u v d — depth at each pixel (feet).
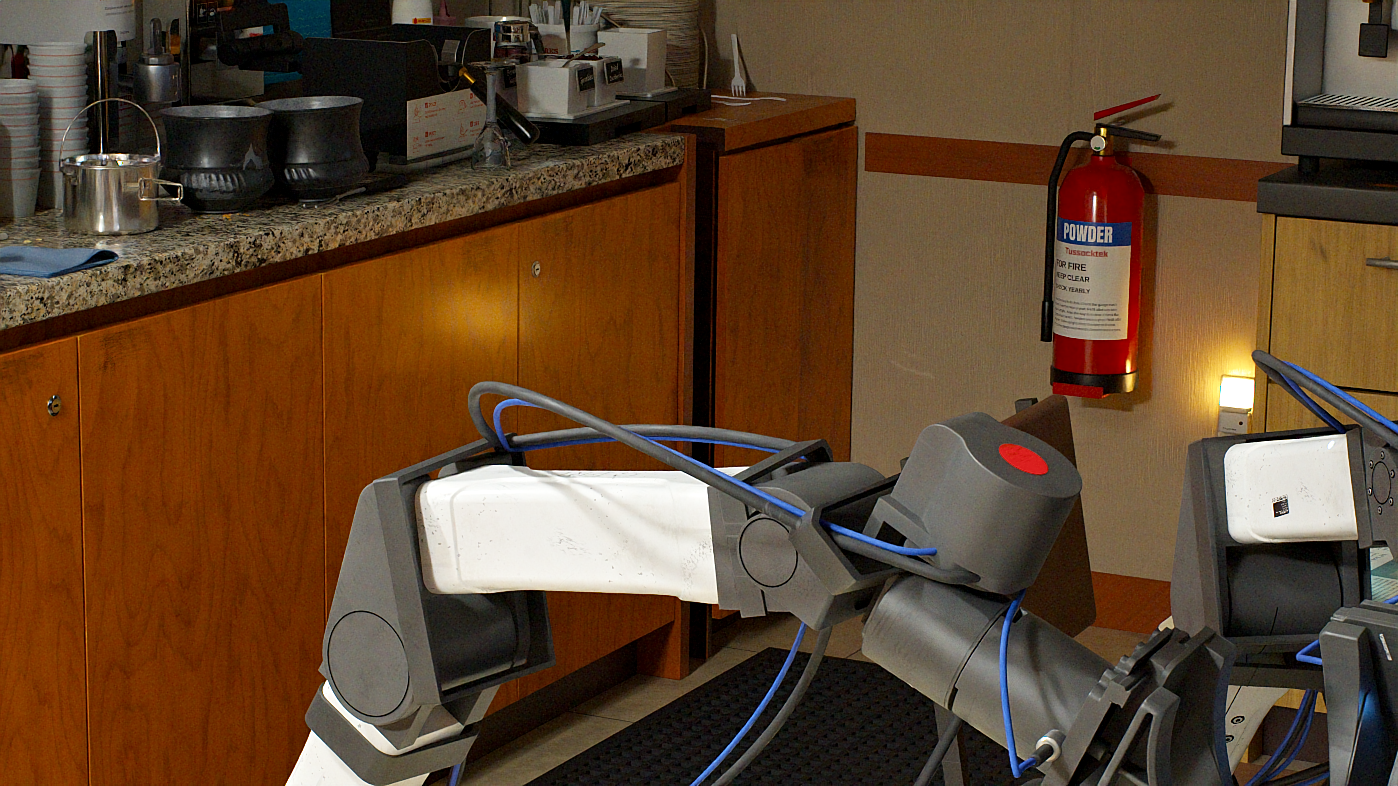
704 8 19.131
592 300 16.205
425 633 5.118
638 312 16.670
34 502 12.321
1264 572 5.903
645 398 16.843
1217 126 17.819
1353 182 15.464
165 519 13.101
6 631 12.248
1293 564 5.926
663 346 16.968
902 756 16.211
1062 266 17.833
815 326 18.543
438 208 14.733
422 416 14.835
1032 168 18.348
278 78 17.577
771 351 17.963
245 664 13.735
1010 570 4.572
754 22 18.997
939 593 4.645
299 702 14.147
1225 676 4.658
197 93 15.969
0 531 12.154
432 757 5.372
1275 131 17.674
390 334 14.510
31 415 12.249
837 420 18.967
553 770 15.914
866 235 18.907
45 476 12.365
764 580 4.734
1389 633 4.787
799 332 18.227
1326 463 5.519
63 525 12.498
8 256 12.630
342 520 14.309
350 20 18.463
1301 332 15.634
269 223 13.723
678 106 17.614
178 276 12.975
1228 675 4.673
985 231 18.560
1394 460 5.151
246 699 13.769
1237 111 17.752
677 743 16.312
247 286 13.738
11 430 12.150
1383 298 15.420
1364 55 15.848
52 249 12.676
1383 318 15.437
